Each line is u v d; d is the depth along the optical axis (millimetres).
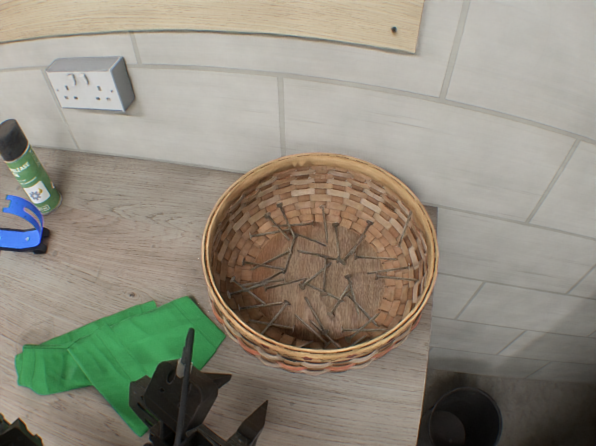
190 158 766
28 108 724
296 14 472
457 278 910
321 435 522
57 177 772
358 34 478
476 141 588
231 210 622
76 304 621
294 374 570
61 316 608
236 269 633
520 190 644
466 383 1413
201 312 616
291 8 466
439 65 500
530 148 567
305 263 641
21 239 666
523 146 569
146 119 699
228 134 694
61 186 759
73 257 669
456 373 1436
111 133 747
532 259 790
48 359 555
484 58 471
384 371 570
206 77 599
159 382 305
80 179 767
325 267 628
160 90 636
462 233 775
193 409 292
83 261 665
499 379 1413
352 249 648
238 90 610
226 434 521
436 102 550
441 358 1346
